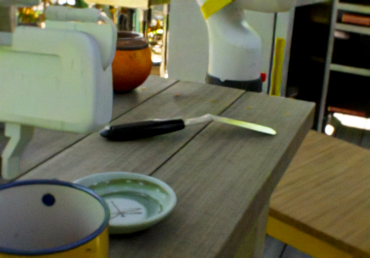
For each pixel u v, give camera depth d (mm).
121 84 795
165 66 3717
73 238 361
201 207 509
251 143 664
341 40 2859
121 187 508
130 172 569
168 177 564
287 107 805
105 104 417
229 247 473
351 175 1080
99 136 655
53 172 556
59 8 416
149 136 653
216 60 1149
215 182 559
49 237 364
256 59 1146
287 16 1731
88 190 342
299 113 783
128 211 475
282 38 1757
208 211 502
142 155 611
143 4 3232
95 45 405
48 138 639
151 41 5822
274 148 654
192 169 585
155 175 566
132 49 781
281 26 1751
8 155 432
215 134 685
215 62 1153
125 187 508
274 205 946
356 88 2903
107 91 420
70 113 405
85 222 352
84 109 401
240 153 634
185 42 1965
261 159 621
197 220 486
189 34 1947
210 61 1170
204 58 1939
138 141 648
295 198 975
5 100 419
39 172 554
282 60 1777
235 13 1157
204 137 673
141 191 504
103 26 408
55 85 406
